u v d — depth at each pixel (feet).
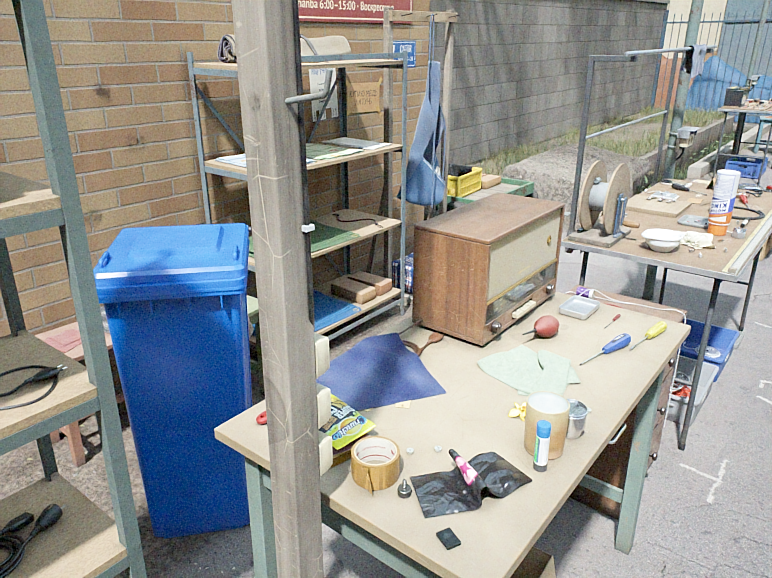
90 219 8.356
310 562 3.517
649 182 22.522
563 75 28.001
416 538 3.322
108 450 3.874
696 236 7.949
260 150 2.672
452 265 5.219
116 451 3.912
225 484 6.616
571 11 27.171
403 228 11.383
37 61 3.068
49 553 4.121
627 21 32.725
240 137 9.987
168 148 9.029
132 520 4.129
